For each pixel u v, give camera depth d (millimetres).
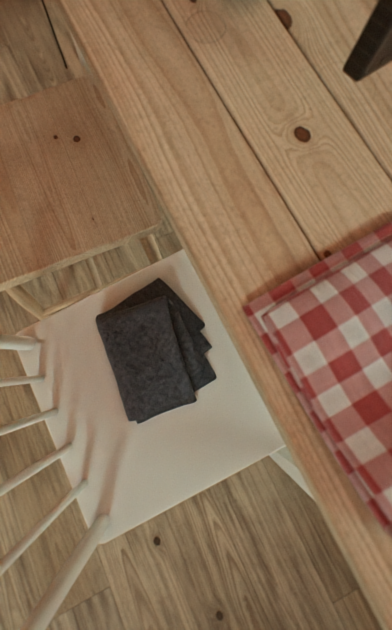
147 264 1138
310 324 314
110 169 705
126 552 946
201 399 604
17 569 934
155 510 562
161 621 911
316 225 361
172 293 633
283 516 971
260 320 332
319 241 357
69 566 439
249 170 375
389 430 289
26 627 353
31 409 1029
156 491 569
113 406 599
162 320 597
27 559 940
